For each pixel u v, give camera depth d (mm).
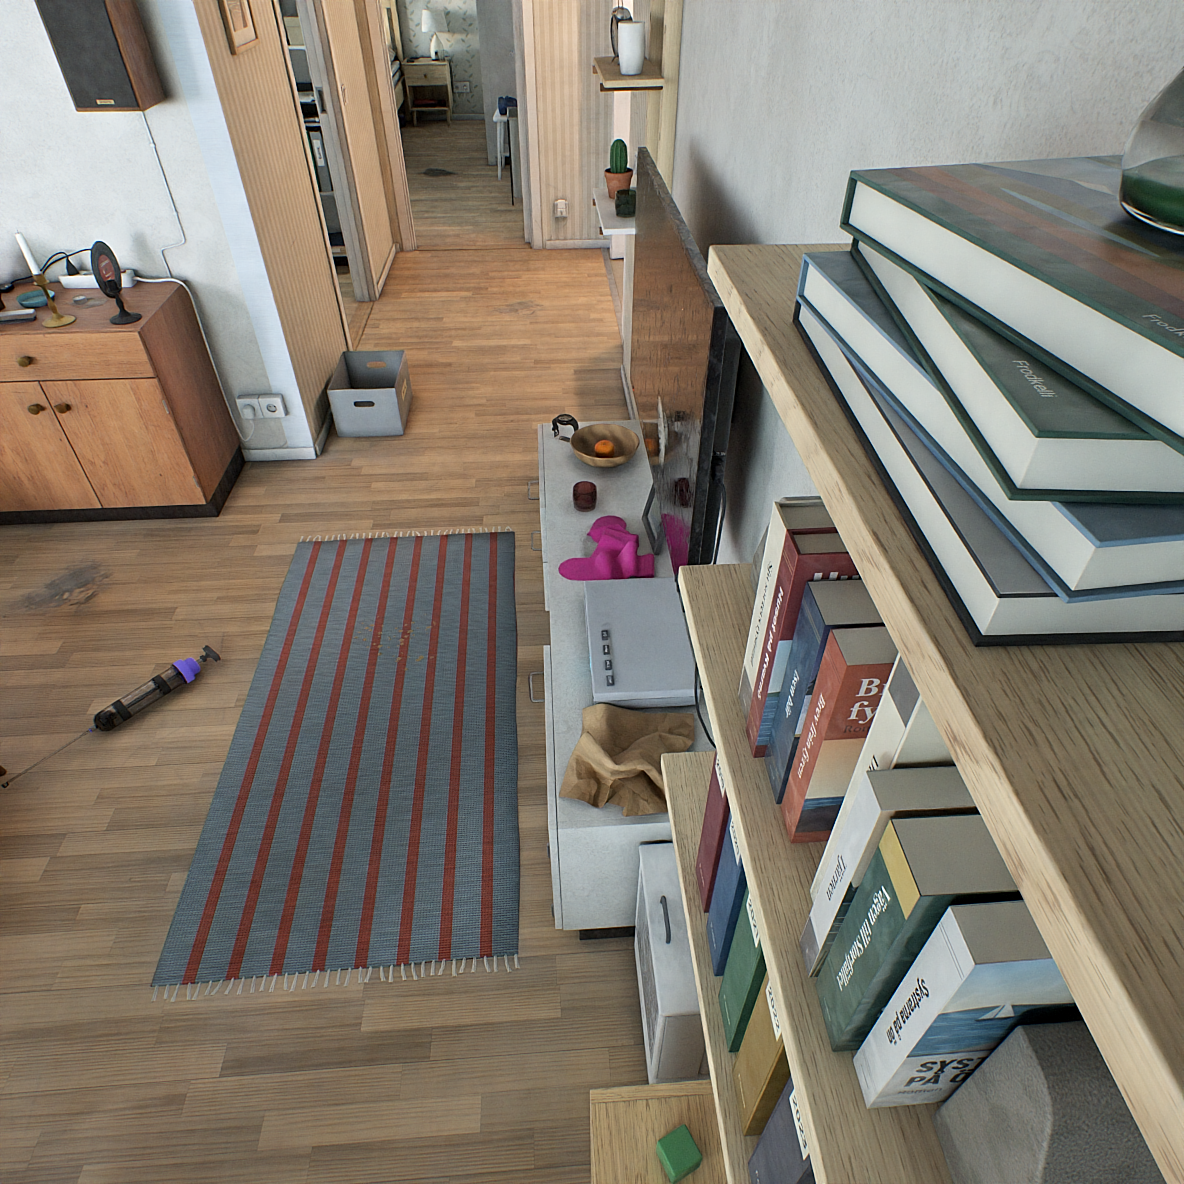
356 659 2365
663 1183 913
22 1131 1456
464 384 3741
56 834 1921
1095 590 238
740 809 555
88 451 2647
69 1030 1587
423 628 2468
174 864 1862
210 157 2495
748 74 1388
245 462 3206
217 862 1862
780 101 1215
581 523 2126
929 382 300
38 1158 1424
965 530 265
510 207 5952
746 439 1515
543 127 4768
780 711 538
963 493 282
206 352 2872
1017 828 212
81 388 2499
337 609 2534
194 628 2470
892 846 346
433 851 1886
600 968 1684
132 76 2167
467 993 1644
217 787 2025
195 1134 1453
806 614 473
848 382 376
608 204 2421
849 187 347
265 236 2748
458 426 3439
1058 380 244
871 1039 406
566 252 5181
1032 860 206
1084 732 230
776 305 477
